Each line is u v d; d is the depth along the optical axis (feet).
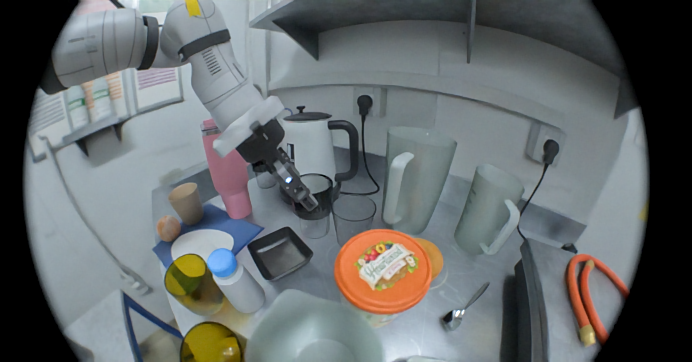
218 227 1.184
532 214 0.930
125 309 0.564
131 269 1.366
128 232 1.376
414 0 0.681
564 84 0.445
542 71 0.546
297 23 1.197
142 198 1.580
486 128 1.065
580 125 0.443
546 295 0.306
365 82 1.472
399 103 1.448
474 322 0.530
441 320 0.597
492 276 0.739
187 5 0.249
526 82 0.684
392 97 1.460
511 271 0.718
